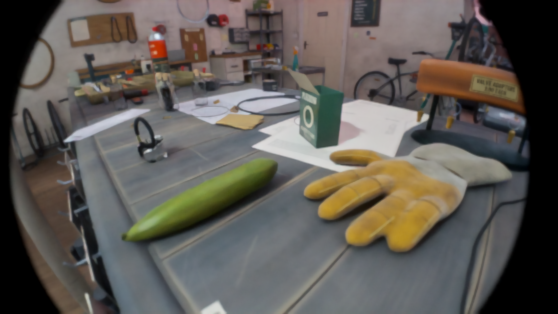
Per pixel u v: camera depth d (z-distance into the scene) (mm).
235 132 451
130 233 190
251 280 166
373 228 185
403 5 2863
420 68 354
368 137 404
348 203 211
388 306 142
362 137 405
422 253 179
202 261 182
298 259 182
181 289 159
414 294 147
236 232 211
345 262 178
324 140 361
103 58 2883
